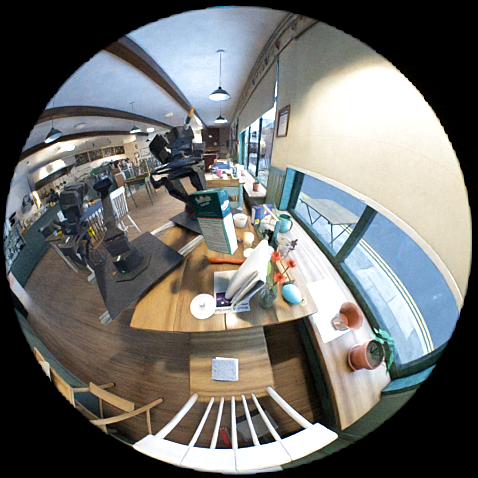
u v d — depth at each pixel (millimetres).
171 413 352
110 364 497
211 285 459
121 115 1689
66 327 512
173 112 2986
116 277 395
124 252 414
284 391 532
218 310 385
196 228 694
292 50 323
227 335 544
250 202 2639
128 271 420
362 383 188
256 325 350
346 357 302
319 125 506
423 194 134
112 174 4080
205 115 3886
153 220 2266
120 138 4269
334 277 626
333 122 408
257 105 1391
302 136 683
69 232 172
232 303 387
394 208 251
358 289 500
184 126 180
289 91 649
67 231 167
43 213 1156
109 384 329
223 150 8050
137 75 679
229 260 536
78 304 788
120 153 6067
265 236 627
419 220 163
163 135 244
